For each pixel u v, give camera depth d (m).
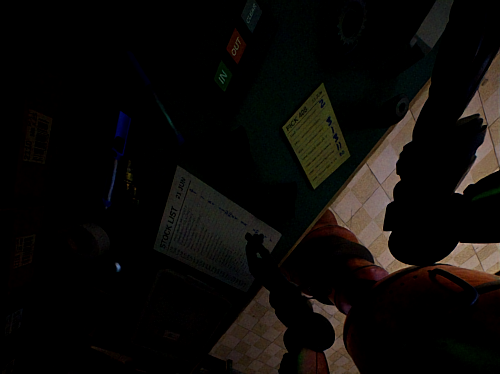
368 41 0.343
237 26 0.303
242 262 0.538
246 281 0.573
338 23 0.316
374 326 0.413
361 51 0.349
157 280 0.499
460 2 0.119
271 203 0.443
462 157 0.169
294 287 0.323
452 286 0.340
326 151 0.423
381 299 0.426
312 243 0.897
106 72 0.328
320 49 0.342
